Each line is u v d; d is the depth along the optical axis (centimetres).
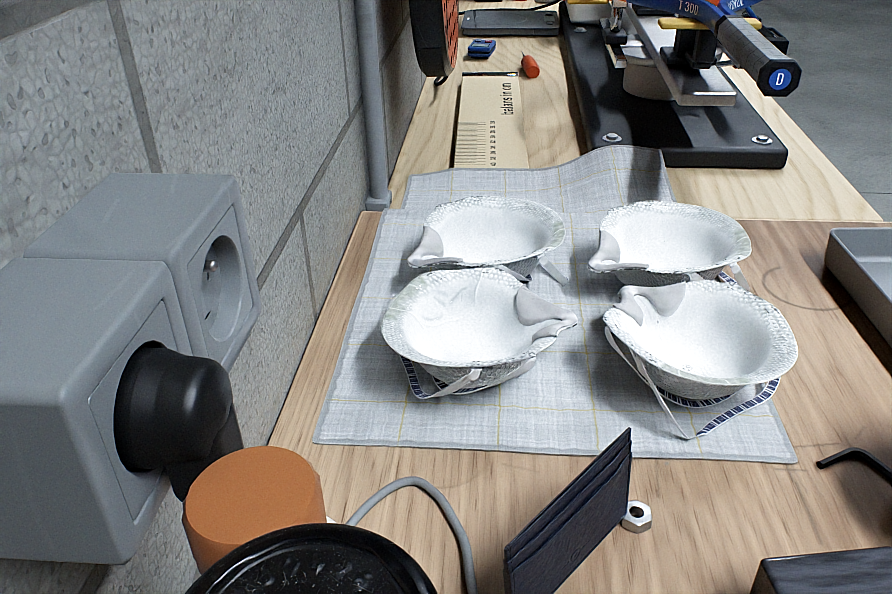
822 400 51.8
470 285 56.9
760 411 50.7
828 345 57.2
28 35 24.1
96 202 27.1
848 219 85.6
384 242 72.1
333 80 65.7
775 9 554.5
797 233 72.5
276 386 51.6
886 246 66.7
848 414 50.6
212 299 29.5
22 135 23.9
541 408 51.4
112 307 21.1
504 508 44.2
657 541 42.0
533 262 62.0
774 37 422.6
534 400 52.2
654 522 43.1
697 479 45.9
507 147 101.8
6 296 21.7
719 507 44.0
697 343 55.7
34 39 24.4
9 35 23.2
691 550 41.4
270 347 50.0
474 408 51.5
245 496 17.3
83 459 19.2
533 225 66.6
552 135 109.7
